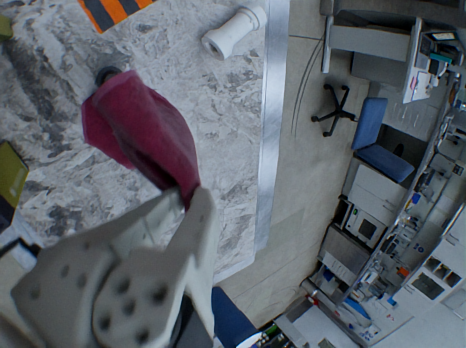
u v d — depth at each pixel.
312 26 1.362
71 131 0.212
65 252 0.052
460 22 0.662
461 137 1.751
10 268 0.859
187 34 0.237
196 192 0.110
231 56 0.287
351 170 2.866
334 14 1.271
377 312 3.767
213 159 0.360
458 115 1.864
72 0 0.143
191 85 0.276
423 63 1.100
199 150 0.336
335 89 1.867
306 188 2.392
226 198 0.423
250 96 0.341
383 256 3.410
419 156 2.474
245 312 3.326
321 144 2.152
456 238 1.998
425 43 0.995
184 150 0.129
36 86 0.164
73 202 0.249
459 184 2.070
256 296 3.199
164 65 0.242
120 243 0.078
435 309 4.606
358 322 4.300
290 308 5.201
